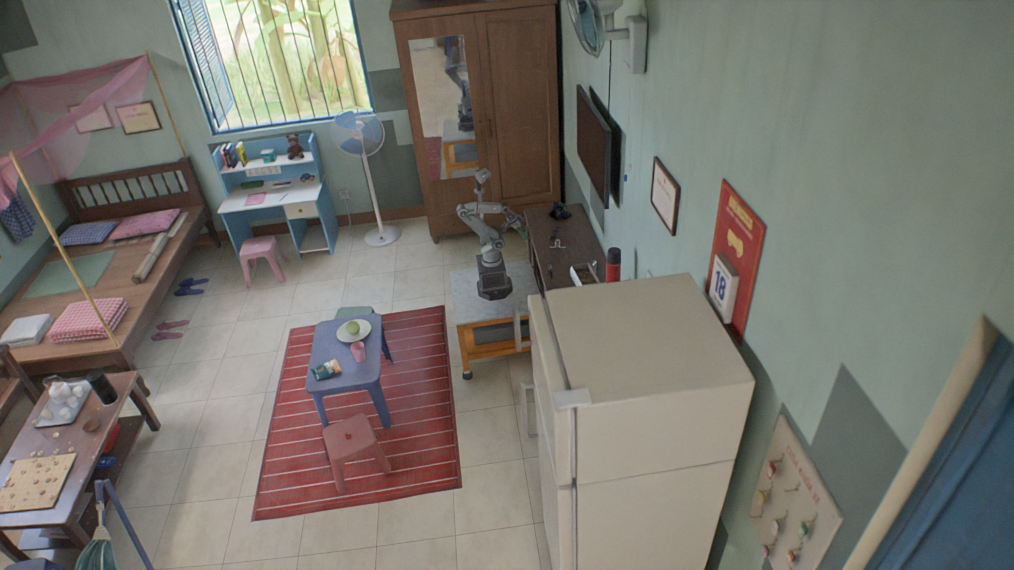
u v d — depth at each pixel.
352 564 2.832
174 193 4.974
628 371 1.758
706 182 2.002
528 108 4.468
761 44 1.507
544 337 1.908
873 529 1.299
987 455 1.026
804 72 1.332
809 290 1.445
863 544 1.338
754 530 1.943
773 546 1.769
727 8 1.662
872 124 1.123
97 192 4.924
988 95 0.831
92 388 3.077
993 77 0.815
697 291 2.040
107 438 2.994
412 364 3.929
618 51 2.845
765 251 1.650
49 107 4.338
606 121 3.266
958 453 1.067
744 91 1.641
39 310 3.924
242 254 4.620
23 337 3.578
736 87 1.686
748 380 1.698
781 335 1.617
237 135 4.830
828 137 1.279
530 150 4.671
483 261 3.558
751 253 1.725
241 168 4.791
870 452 1.259
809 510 1.527
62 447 2.919
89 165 4.772
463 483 3.172
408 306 4.438
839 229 1.287
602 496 1.937
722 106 1.797
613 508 1.989
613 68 2.977
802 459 1.542
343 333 3.594
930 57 0.939
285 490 3.192
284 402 3.724
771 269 1.628
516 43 4.175
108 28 4.177
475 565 2.797
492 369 3.847
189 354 4.154
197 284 4.847
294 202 4.707
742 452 1.980
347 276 4.807
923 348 1.059
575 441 1.777
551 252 3.781
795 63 1.363
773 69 1.468
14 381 3.395
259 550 2.908
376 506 3.089
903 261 1.089
